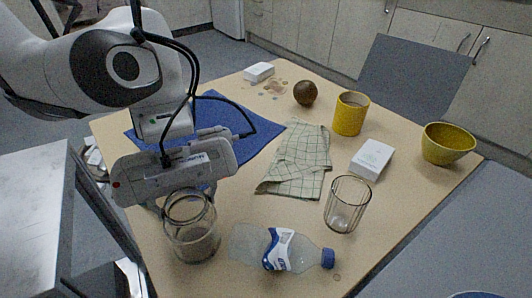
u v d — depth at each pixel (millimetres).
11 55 299
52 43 280
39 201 517
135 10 294
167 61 359
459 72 916
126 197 394
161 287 416
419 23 1578
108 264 923
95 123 756
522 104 1343
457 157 556
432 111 1019
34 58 286
